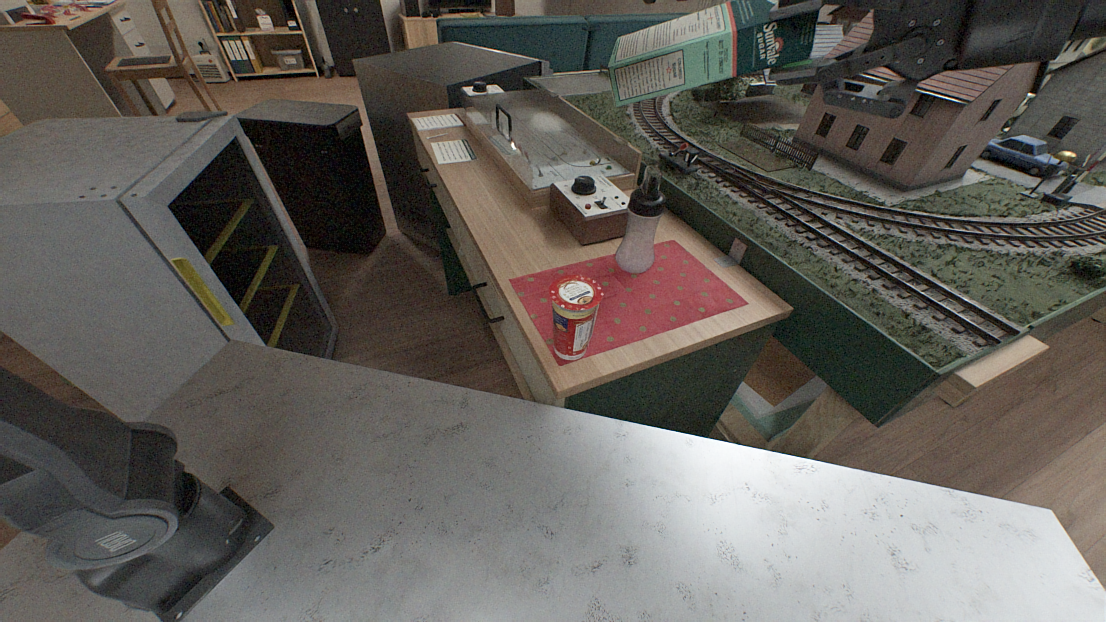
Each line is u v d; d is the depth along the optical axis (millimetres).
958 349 547
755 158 999
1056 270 693
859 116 936
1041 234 767
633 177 942
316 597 355
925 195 886
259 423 476
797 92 1467
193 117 1026
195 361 1043
